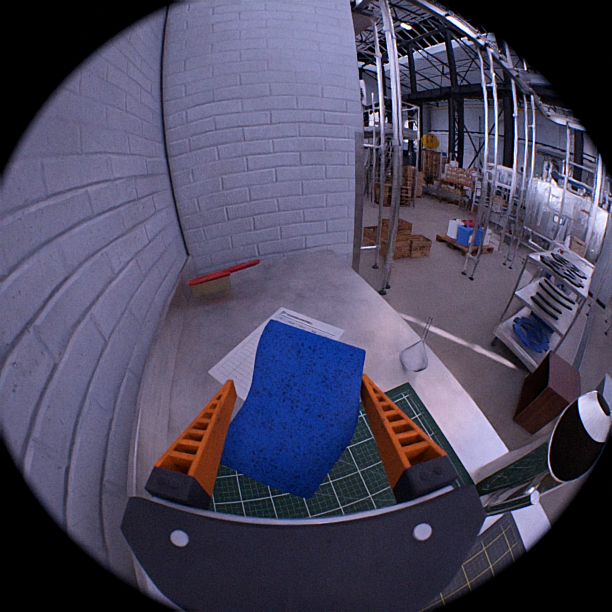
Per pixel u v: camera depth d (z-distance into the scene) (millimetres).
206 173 820
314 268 865
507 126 4415
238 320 624
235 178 879
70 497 73
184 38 318
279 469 99
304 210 1073
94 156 236
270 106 708
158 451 272
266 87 639
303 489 94
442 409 354
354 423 108
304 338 130
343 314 624
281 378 121
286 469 99
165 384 400
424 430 324
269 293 733
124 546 92
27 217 100
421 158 10996
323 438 106
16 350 84
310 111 765
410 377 431
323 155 922
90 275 277
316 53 552
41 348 133
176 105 564
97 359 265
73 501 73
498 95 3997
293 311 646
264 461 102
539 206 2944
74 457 124
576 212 1833
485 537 112
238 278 834
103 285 321
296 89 677
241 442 106
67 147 142
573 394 524
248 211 993
